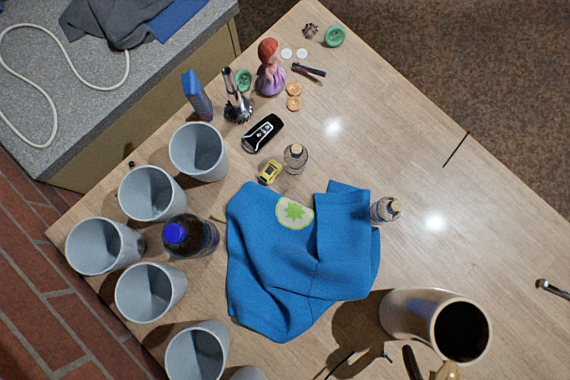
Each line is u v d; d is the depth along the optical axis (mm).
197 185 597
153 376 518
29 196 654
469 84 1547
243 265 570
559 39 1583
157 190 581
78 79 757
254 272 568
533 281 572
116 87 749
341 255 541
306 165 603
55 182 781
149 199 571
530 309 565
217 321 545
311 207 591
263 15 1601
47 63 763
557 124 1518
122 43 746
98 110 745
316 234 551
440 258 578
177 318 562
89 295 552
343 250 549
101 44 770
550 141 1505
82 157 787
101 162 858
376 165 603
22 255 494
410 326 457
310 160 604
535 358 553
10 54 766
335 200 584
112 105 747
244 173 600
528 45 1578
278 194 578
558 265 576
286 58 634
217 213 589
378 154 606
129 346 530
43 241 569
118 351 498
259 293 552
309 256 542
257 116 617
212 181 576
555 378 548
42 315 431
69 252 475
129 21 759
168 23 777
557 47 1577
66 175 792
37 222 601
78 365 413
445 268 575
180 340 491
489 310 564
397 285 570
